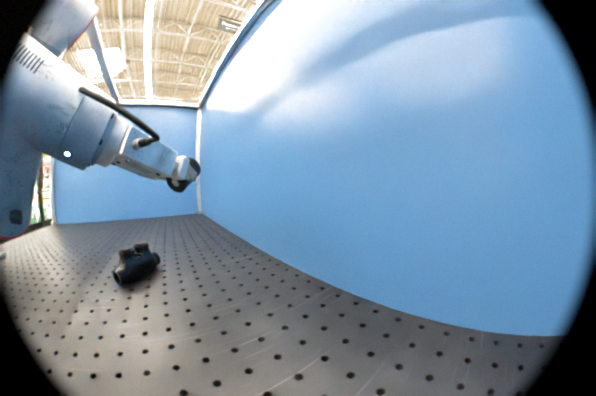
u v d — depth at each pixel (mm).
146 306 137
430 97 111
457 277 97
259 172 337
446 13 73
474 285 84
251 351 105
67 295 84
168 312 136
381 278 155
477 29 58
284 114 267
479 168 87
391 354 87
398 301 138
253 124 351
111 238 345
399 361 78
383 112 147
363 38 148
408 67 120
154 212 730
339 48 175
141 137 140
